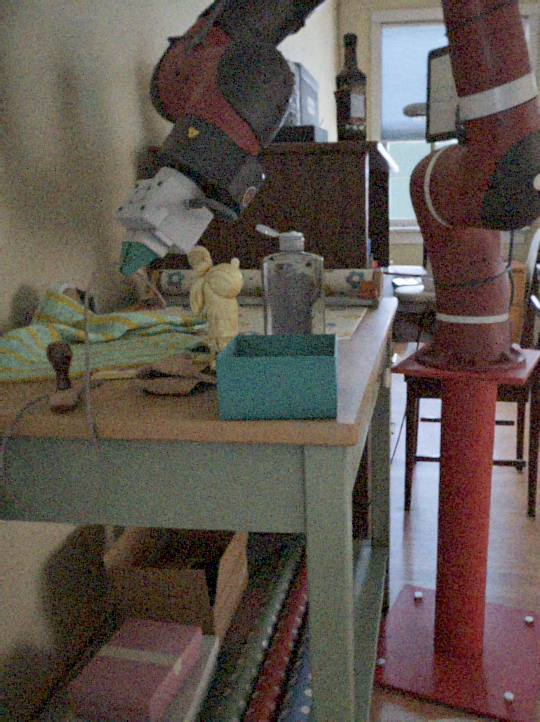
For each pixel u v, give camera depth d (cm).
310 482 62.5
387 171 216.3
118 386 73.0
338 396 68.0
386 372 99.9
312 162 138.5
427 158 107.4
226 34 80.0
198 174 66.4
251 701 99.8
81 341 95.5
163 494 65.8
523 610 156.6
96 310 111.8
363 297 126.2
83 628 124.9
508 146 90.2
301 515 64.7
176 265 148.3
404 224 487.8
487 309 117.2
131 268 66.6
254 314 120.5
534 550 186.1
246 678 104.0
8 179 99.8
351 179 138.6
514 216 95.9
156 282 136.1
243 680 103.4
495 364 117.4
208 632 111.3
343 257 143.5
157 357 82.9
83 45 120.6
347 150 136.0
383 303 132.0
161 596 109.3
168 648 98.9
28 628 107.3
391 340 140.5
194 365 82.2
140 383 68.6
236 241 145.2
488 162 92.4
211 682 107.7
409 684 132.9
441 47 115.9
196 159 65.8
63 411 64.2
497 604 159.0
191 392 70.2
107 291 131.6
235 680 103.4
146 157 148.5
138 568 106.9
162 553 130.7
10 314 101.0
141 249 65.7
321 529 63.8
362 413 63.8
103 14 127.7
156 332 96.6
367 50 449.8
